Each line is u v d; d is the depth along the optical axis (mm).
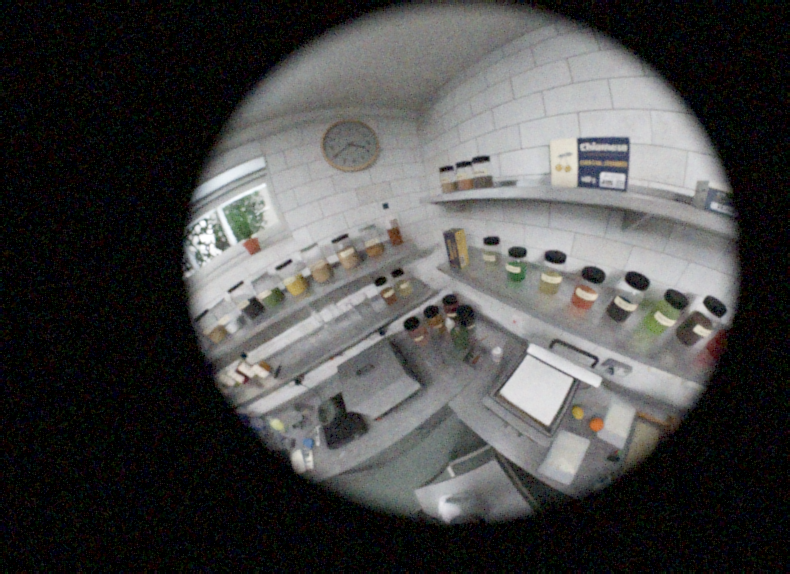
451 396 636
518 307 435
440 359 872
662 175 149
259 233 371
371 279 807
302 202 437
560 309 380
